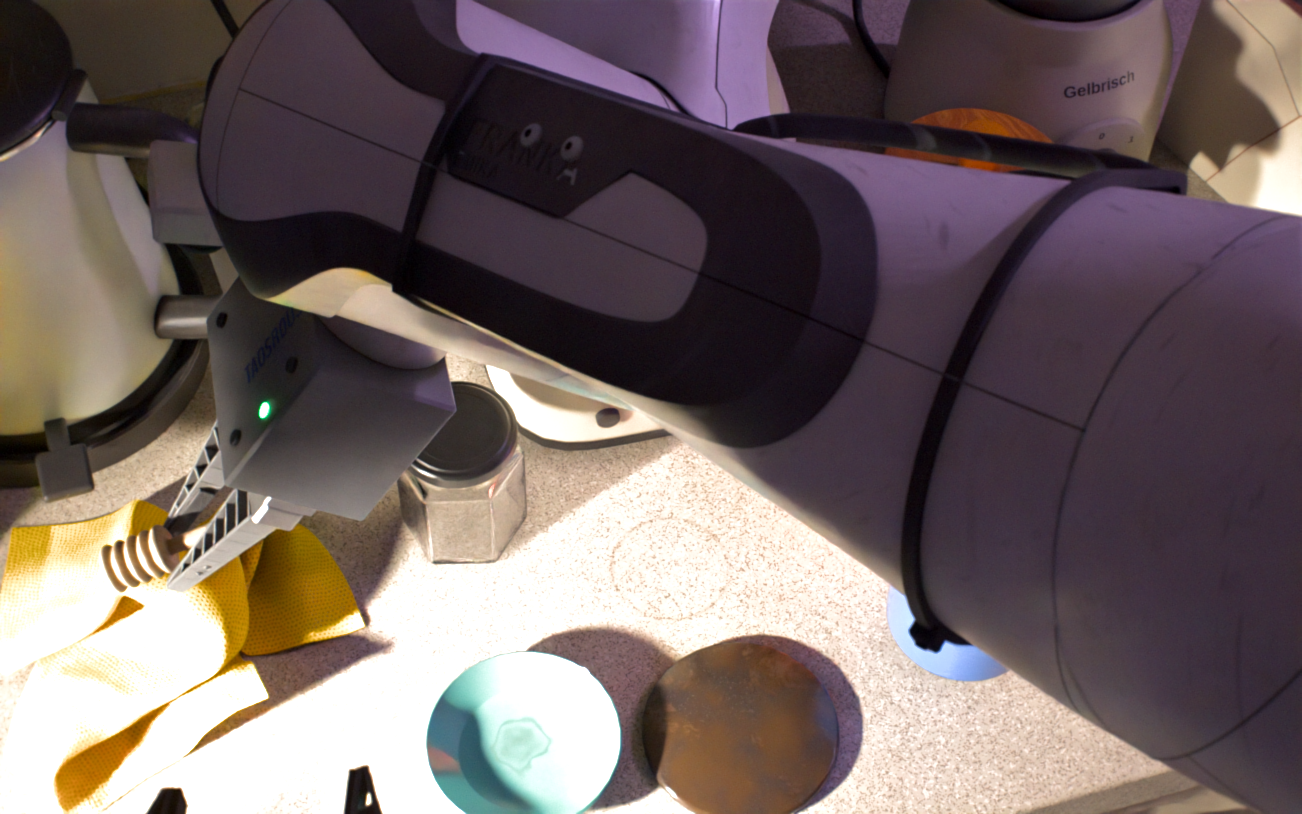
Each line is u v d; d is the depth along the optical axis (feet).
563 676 3.214
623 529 3.430
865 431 1.273
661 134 1.388
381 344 2.274
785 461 1.311
